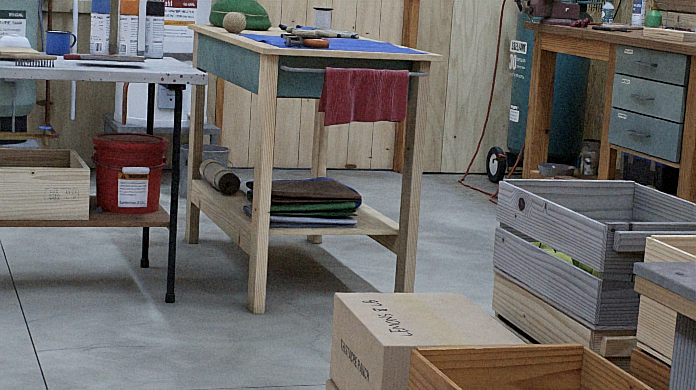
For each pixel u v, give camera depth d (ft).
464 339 7.723
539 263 8.186
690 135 17.727
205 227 18.737
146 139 15.045
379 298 8.539
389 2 24.288
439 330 7.880
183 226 18.709
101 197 14.904
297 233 14.683
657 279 4.394
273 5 23.648
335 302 8.585
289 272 16.389
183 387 11.832
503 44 24.772
